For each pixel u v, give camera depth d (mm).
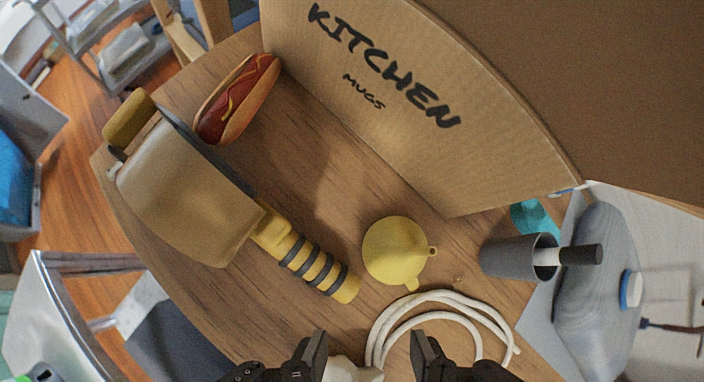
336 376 166
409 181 263
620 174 75
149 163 100
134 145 203
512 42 82
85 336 178
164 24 488
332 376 165
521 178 148
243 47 262
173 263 192
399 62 151
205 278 198
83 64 460
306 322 212
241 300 203
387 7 121
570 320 228
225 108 173
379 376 181
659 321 318
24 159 429
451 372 81
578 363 233
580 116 79
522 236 221
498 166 157
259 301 207
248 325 198
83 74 770
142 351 469
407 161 237
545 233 205
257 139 242
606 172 85
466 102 139
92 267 305
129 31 699
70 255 252
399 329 225
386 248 221
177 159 105
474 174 182
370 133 246
